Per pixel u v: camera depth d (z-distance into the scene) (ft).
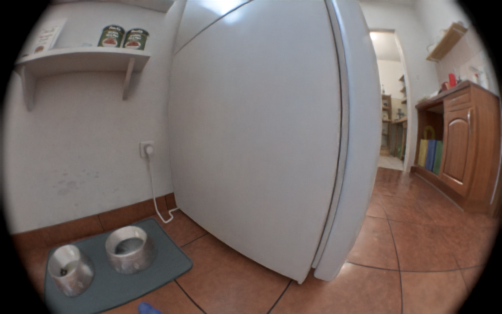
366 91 0.476
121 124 1.285
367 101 0.483
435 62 1.617
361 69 0.463
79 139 0.831
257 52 0.769
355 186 0.570
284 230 0.842
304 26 0.561
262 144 0.854
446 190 1.383
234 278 0.953
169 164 1.937
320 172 0.671
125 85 1.094
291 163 0.760
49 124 0.423
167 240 1.286
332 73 0.552
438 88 2.109
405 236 1.016
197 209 1.480
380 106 0.456
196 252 1.213
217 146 1.101
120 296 0.432
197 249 1.258
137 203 1.525
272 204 0.871
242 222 1.062
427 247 0.642
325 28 0.501
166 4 1.043
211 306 0.653
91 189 0.991
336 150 0.612
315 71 0.599
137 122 1.462
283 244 0.860
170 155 1.730
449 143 1.311
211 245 1.348
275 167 0.823
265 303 0.711
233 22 0.833
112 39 0.667
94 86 0.863
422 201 1.611
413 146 3.509
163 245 1.195
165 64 1.580
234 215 1.105
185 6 1.294
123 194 1.372
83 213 0.855
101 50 0.572
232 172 1.040
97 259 0.630
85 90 0.774
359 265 0.914
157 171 1.787
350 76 0.510
